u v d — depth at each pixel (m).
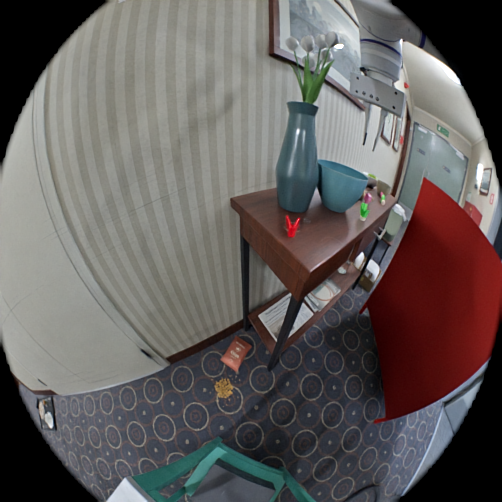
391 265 0.710
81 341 0.359
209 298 0.692
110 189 0.277
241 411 0.643
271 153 0.489
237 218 0.558
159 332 0.621
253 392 0.722
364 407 0.542
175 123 0.296
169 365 0.796
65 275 0.252
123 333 0.492
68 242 0.234
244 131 0.402
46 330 0.206
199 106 0.302
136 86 0.187
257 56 0.272
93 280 0.332
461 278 0.170
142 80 0.186
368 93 0.168
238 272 0.710
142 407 0.564
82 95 0.101
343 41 0.269
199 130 0.338
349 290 1.205
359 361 0.769
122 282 0.413
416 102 0.967
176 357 0.789
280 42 0.249
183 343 0.763
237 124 0.380
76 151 0.166
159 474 0.084
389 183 1.641
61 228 0.205
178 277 0.541
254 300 0.918
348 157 0.737
